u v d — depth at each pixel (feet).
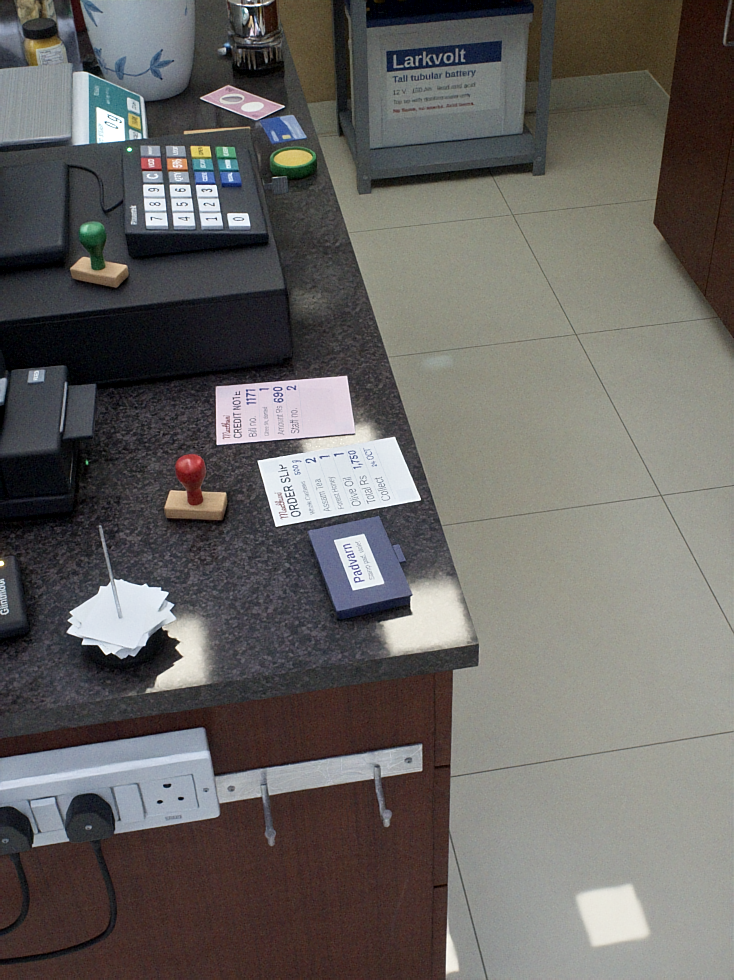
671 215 10.431
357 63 11.120
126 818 3.758
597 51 12.939
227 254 4.733
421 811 4.240
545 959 6.088
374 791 4.122
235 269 4.650
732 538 8.273
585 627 7.711
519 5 11.469
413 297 10.569
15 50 7.172
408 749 3.994
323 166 6.001
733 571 8.043
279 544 4.033
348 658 3.662
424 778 4.124
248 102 6.556
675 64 9.933
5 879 4.082
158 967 4.580
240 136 5.487
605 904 6.301
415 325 10.251
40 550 4.039
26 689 3.603
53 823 3.734
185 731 3.748
